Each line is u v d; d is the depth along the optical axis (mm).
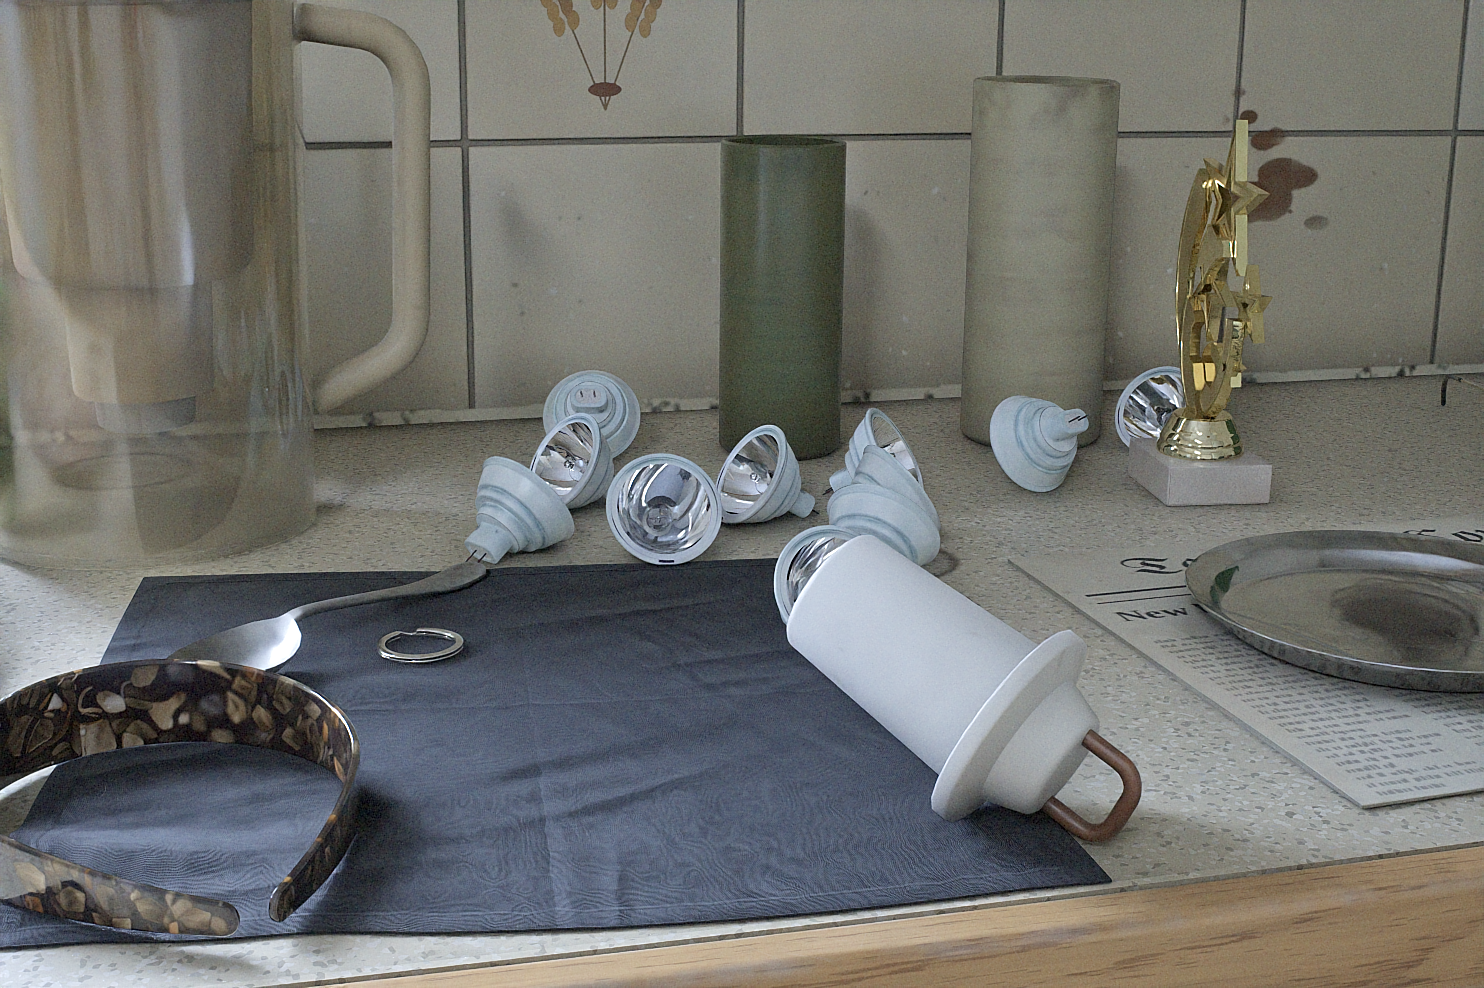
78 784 589
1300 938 530
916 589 563
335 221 1011
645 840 557
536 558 820
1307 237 1158
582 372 984
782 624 739
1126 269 1134
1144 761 618
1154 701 668
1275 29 1117
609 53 1024
